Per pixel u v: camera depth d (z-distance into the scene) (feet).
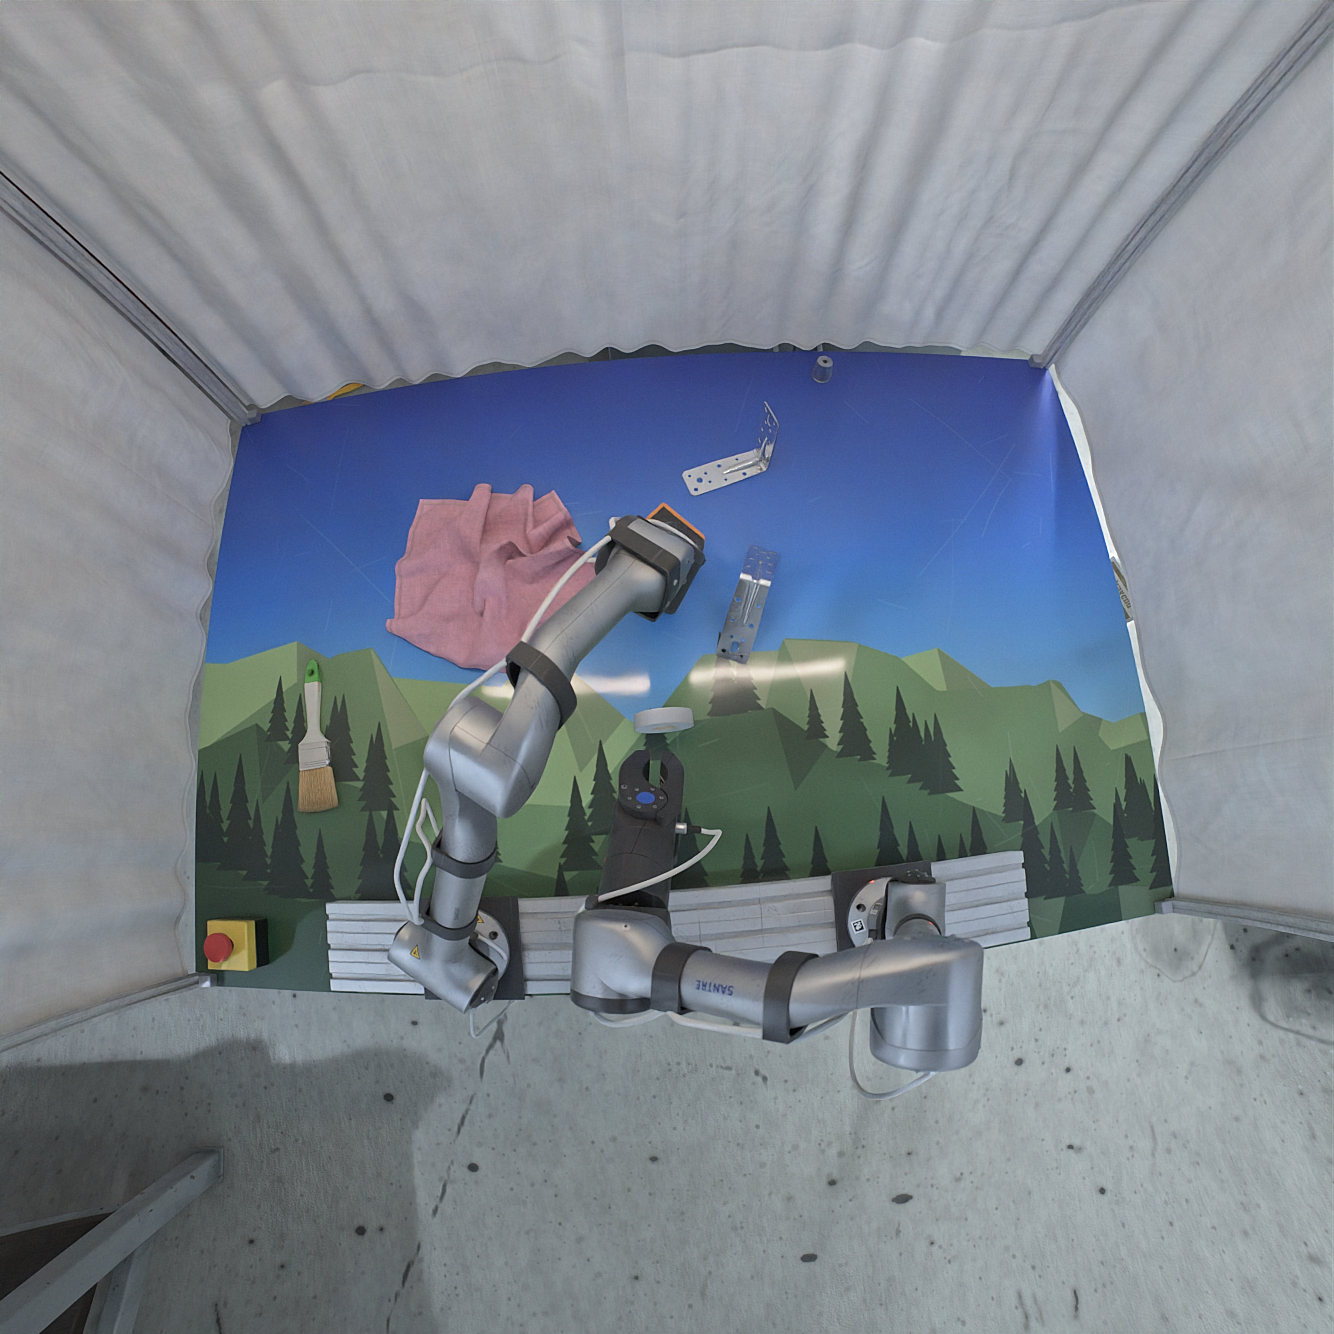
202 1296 4.349
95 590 2.294
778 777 2.841
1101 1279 4.300
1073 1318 4.248
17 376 2.071
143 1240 3.906
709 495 3.144
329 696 2.943
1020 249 2.615
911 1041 1.075
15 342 2.062
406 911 1.841
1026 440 3.223
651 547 1.777
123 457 2.492
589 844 2.786
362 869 2.764
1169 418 2.531
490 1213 4.475
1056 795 2.798
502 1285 4.342
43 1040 1.879
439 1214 4.470
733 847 2.777
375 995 4.890
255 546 3.132
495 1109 4.682
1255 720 2.260
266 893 2.735
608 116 1.992
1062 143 2.155
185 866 5.121
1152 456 2.680
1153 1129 4.527
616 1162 4.580
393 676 2.961
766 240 2.610
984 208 2.415
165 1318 4.329
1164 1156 4.481
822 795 2.820
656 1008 1.311
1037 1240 4.361
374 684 2.954
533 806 2.824
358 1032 4.817
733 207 2.453
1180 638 2.632
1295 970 4.788
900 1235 4.393
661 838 2.023
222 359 2.904
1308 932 1.972
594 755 2.871
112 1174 4.543
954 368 3.329
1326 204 1.926
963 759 2.845
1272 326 2.035
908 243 2.652
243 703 2.941
